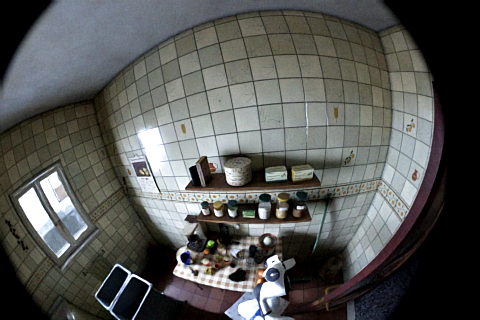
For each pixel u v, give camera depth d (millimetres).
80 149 964
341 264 795
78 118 902
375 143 515
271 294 377
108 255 1063
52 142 608
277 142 780
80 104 894
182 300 1091
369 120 484
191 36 610
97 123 1170
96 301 534
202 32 584
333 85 514
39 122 413
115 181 1432
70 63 305
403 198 261
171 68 743
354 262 674
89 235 932
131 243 1479
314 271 1068
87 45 288
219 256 1035
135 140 1099
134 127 1041
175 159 1051
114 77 872
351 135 587
